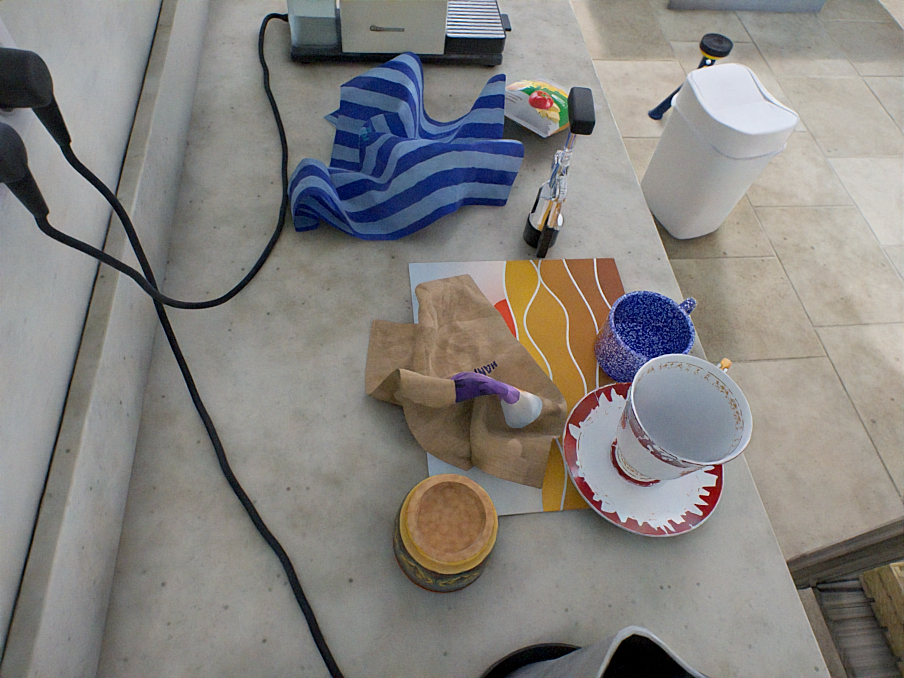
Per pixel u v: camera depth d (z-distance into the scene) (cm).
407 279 68.9
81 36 53.4
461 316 65.6
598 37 263.1
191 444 56.4
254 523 52.7
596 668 30.4
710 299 190.5
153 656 47.2
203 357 61.3
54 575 40.7
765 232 208.8
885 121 248.9
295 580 50.3
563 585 52.7
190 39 81.1
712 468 57.7
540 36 97.3
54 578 40.7
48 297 45.7
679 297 71.1
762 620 52.7
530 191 78.3
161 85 68.0
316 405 59.6
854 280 200.3
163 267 65.6
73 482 43.9
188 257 67.8
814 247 206.8
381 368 61.8
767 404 171.7
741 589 53.9
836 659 137.5
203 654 47.5
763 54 267.4
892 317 193.2
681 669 30.7
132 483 54.0
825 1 285.9
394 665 48.3
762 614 53.0
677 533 53.6
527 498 56.3
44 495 43.2
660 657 31.6
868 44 279.3
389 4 81.3
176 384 59.5
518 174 79.8
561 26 99.3
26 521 41.5
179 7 76.6
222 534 52.4
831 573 124.7
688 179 187.0
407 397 53.0
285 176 74.8
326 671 47.7
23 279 42.4
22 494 41.1
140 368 57.6
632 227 76.5
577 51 96.0
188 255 67.9
